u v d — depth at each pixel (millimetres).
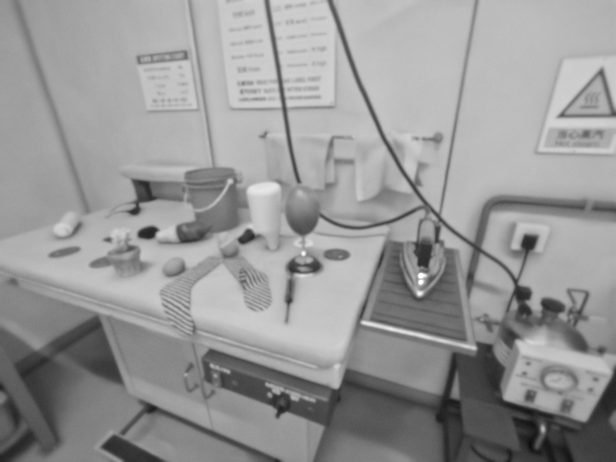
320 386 543
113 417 1327
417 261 648
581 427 801
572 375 708
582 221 876
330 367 515
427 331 548
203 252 856
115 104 1367
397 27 862
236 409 994
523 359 754
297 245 884
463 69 771
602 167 812
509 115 844
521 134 850
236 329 566
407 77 900
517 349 769
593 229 873
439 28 828
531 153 859
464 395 897
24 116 1428
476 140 897
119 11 1176
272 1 951
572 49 746
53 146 1554
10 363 1036
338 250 851
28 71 1420
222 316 585
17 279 854
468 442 810
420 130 942
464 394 900
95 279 725
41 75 1468
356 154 960
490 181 925
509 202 901
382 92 941
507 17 768
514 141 863
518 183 899
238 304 618
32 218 1510
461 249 1037
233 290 668
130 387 1237
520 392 793
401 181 894
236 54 1060
